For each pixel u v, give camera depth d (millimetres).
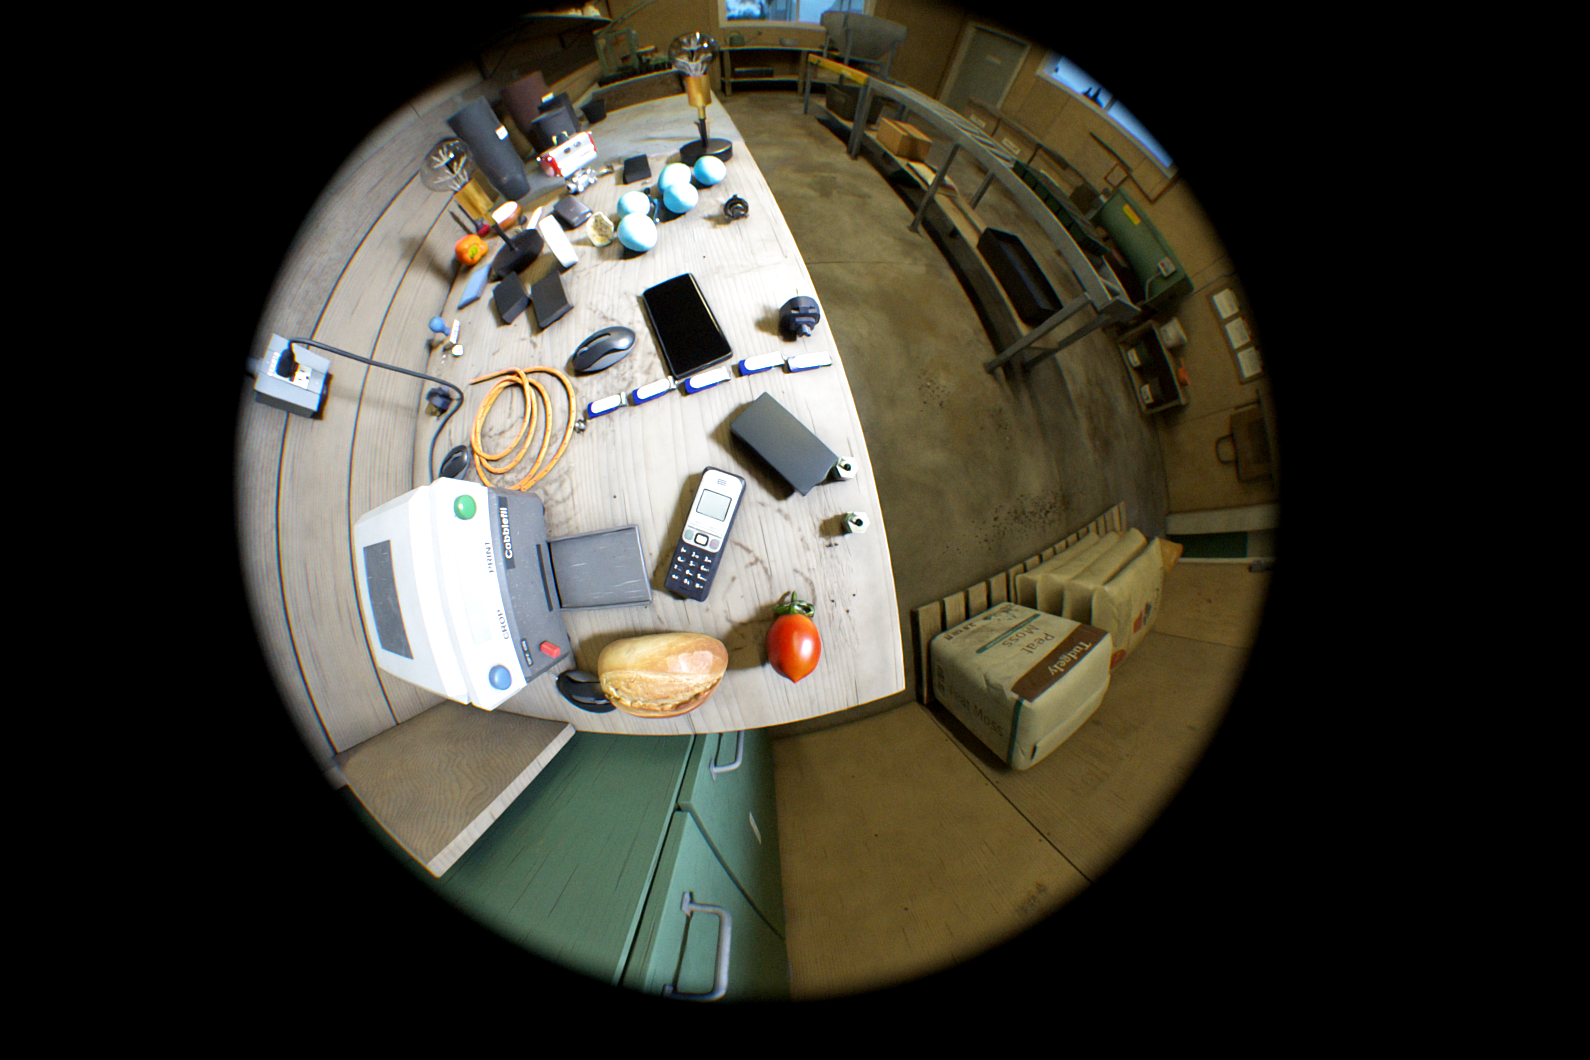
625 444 333
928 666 1010
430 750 129
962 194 1519
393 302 230
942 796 496
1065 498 1187
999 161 558
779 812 620
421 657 132
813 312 315
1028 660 573
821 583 315
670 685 229
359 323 163
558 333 354
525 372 341
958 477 1199
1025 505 1183
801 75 1505
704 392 341
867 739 914
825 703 296
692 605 311
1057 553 1062
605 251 375
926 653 1018
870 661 303
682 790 224
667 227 380
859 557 318
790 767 850
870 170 1509
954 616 1036
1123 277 1082
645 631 307
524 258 356
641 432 335
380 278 177
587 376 345
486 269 370
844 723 1062
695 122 374
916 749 761
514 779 149
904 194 1468
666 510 324
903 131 983
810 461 306
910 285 1331
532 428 329
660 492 327
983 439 1223
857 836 453
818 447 307
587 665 299
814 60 920
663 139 440
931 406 1239
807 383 343
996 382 1264
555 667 297
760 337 350
